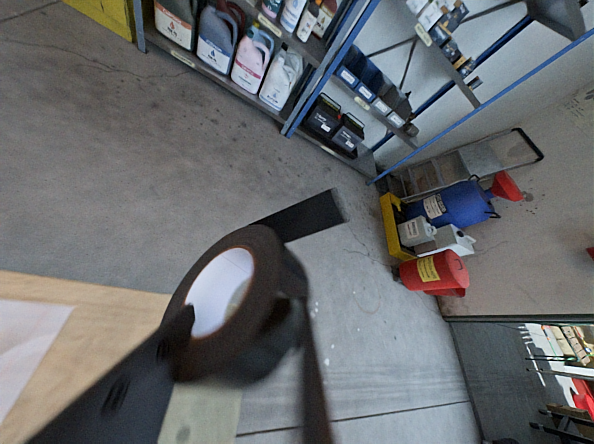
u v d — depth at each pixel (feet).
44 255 2.040
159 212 2.788
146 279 2.409
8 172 2.141
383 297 4.647
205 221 3.090
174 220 2.852
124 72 3.373
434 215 5.477
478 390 5.199
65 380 0.480
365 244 5.106
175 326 0.311
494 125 5.801
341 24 4.174
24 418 0.432
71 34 3.140
